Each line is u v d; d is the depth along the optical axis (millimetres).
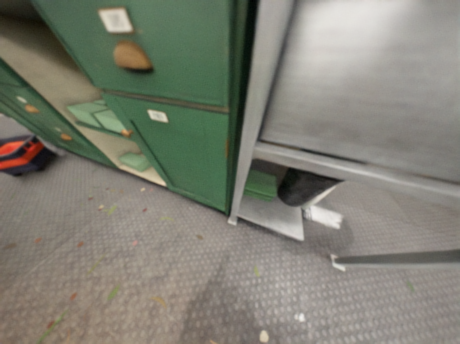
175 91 239
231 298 491
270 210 619
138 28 184
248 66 222
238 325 442
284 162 255
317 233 694
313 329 441
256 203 647
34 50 469
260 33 136
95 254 583
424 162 193
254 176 666
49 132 874
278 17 124
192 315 455
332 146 228
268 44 140
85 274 529
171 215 742
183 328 432
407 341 429
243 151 276
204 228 692
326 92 177
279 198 671
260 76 165
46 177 931
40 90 506
